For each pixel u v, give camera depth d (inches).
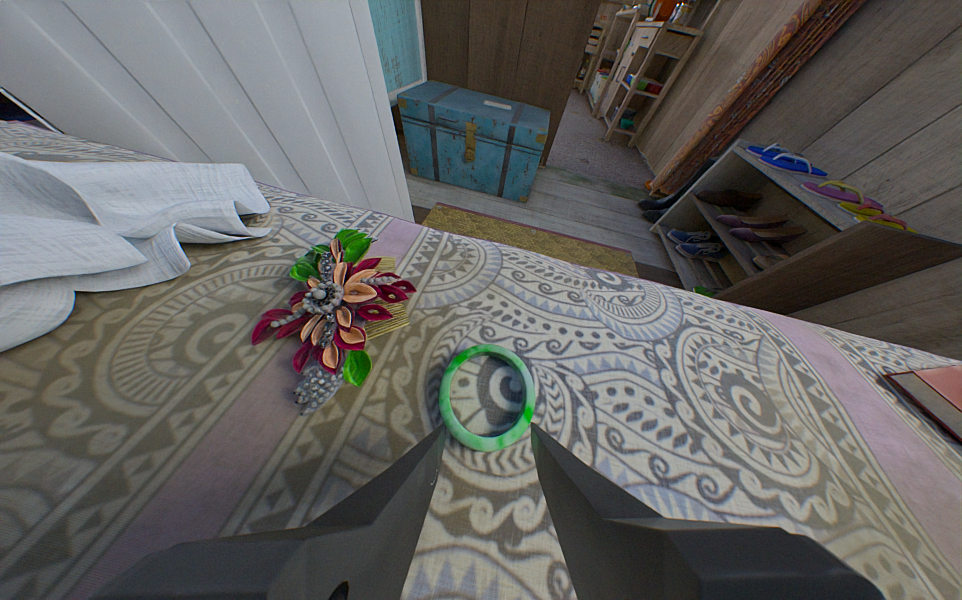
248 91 16.86
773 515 5.35
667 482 5.54
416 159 48.13
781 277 27.67
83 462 4.21
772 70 39.39
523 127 39.10
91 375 5.00
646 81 77.30
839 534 5.34
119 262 5.36
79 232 4.97
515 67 47.98
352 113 20.48
